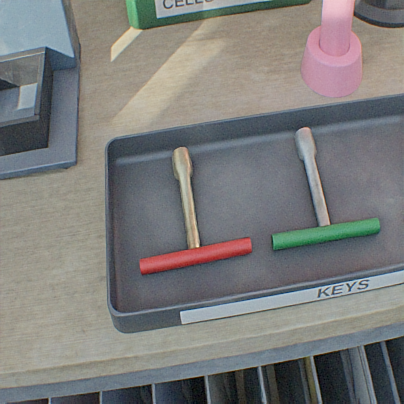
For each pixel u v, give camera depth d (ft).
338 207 1.569
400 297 1.424
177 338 1.413
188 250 1.491
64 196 1.673
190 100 1.844
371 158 1.652
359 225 1.492
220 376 2.742
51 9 1.734
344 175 1.626
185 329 1.425
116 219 1.594
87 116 1.840
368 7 1.991
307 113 1.677
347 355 2.692
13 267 1.554
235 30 2.015
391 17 1.966
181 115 1.811
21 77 1.857
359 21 2.006
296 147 1.693
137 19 2.005
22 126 1.651
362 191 1.592
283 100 1.817
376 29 1.978
